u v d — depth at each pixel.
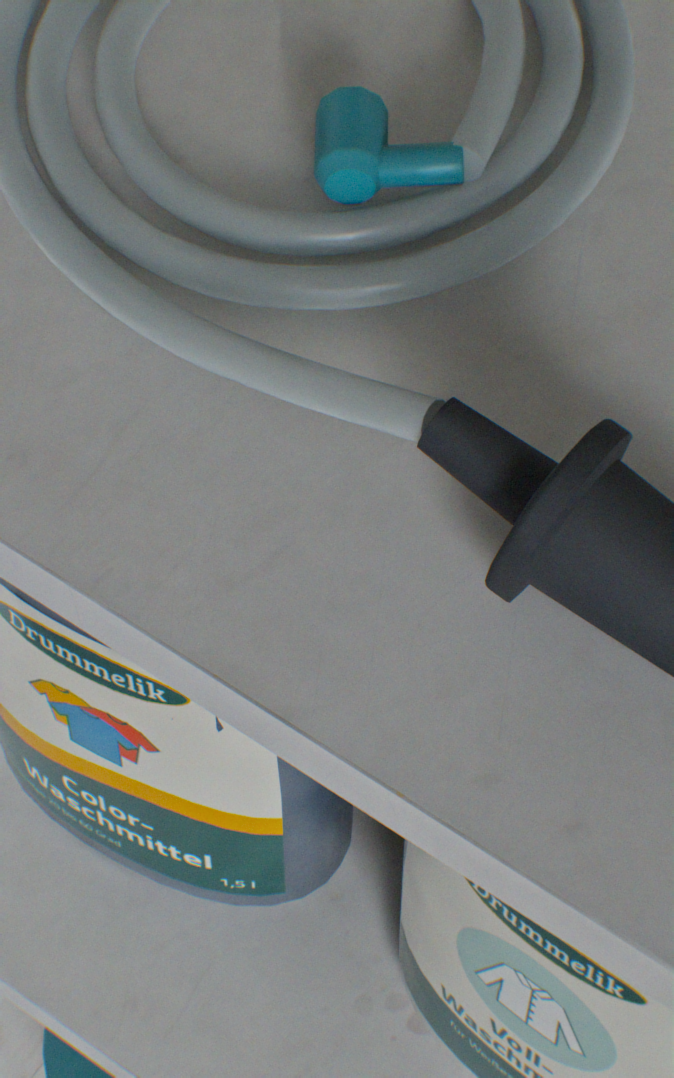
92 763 0.731
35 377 0.513
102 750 0.718
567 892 0.445
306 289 0.526
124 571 0.485
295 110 0.556
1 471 0.499
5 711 0.753
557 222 0.529
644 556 0.449
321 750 0.464
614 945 0.444
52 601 0.496
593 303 0.523
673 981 0.439
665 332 0.518
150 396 0.510
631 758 0.460
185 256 0.531
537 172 0.544
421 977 0.729
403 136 0.551
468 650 0.474
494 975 0.667
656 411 0.506
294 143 0.550
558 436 0.503
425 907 0.685
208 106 0.557
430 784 0.457
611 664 0.472
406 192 0.541
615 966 0.451
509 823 0.453
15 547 0.489
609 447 0.451
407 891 0.704
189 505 0.494
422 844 0.466
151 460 0.500
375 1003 0.770
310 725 0.465
